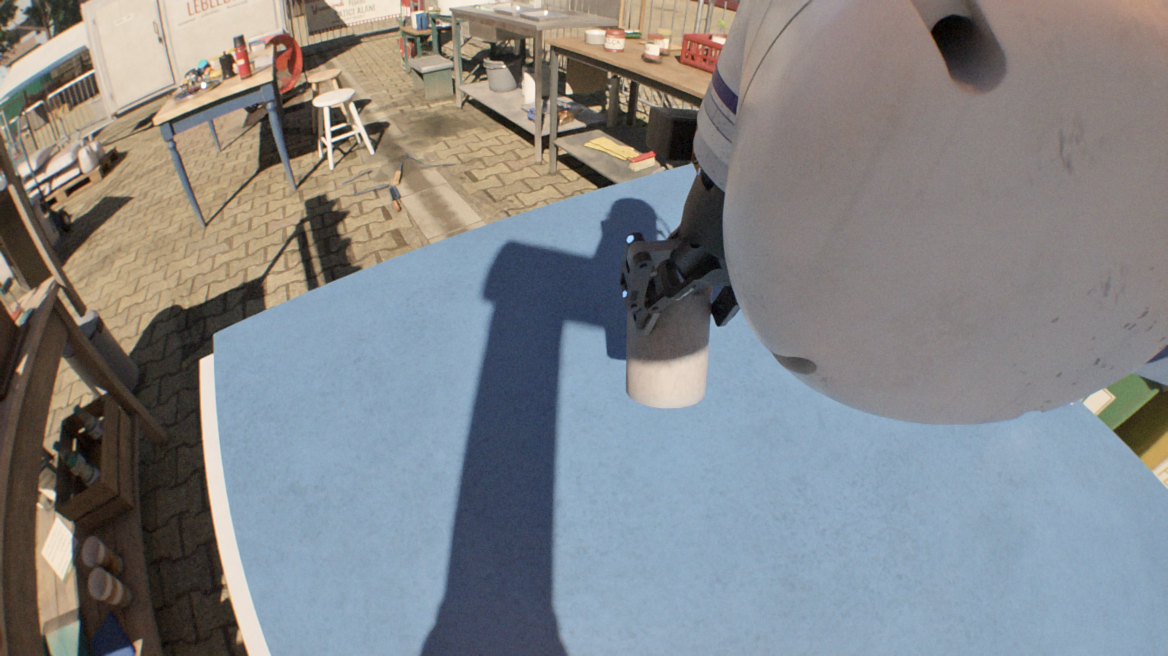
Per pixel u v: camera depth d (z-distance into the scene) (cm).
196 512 91.5
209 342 140.1
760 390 63.2
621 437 55.8
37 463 36.5
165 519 85.6
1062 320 5.0
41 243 50.7
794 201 5.2
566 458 52.8
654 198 100.9
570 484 50.3
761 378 64.9
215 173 248.3
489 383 59.8
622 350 66.6
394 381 58.0
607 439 55.4
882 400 8.0
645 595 41.3
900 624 38.0
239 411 49.6
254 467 44.3
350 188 234.0
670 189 104.9
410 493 46.6
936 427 59.6
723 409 60.3
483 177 250.2
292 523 40.5
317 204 219.7
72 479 64.9
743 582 42.8
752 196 5.7
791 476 53.1
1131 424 80.0
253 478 43.2
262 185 234.8
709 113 21.0
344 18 566.6
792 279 6.1
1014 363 6.1
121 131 359.0
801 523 48.3
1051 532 44.5
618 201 98.4
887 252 5.3
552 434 55.1
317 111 290.2
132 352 126.9
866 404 8.2
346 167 254.4
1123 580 35.2
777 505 50.0
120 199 221.0
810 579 43.0
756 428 58.3
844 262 5.6
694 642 37.7
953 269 5.1
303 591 35.2
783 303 6.6
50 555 44.3
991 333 5.7
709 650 37.1
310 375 56.4
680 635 38.2
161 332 138.1
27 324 44.9
